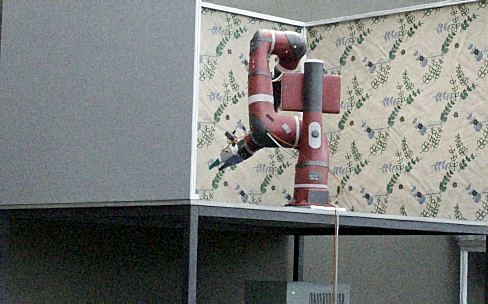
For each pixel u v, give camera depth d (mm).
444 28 6826
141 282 6806
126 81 5526
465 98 6698
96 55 5682
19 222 6375
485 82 6619
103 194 5575
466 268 8190
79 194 5691
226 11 7137
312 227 7227
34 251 6419
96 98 5659
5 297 6103
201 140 6990
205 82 7025
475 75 6665
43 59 5953
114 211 5541
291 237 7460
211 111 7044
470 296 8382
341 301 6633
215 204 5281
